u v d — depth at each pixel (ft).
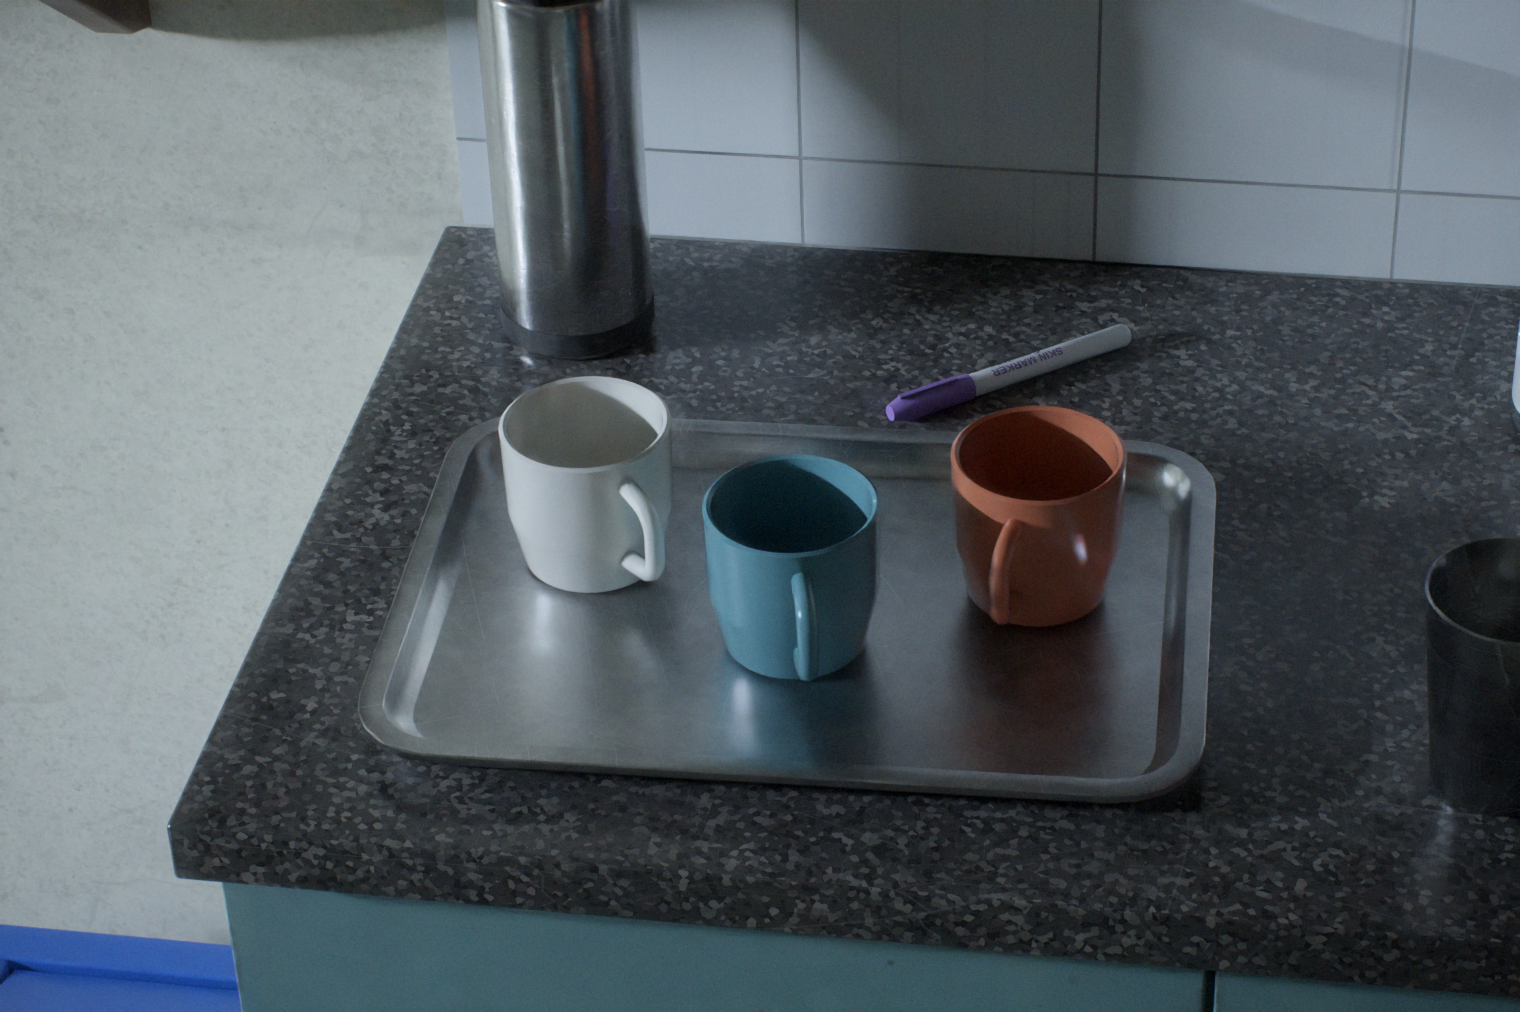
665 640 5.023
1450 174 5.667
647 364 5.645
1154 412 5.489
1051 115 5.724
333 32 5.900
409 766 4.828
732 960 4.801
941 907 4.597
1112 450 4.998
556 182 5.463
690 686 4.935
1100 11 5.603
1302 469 5.350
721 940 4.784
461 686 4.950
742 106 5.808
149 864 7.069
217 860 4.761
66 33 5.987
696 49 5.761
